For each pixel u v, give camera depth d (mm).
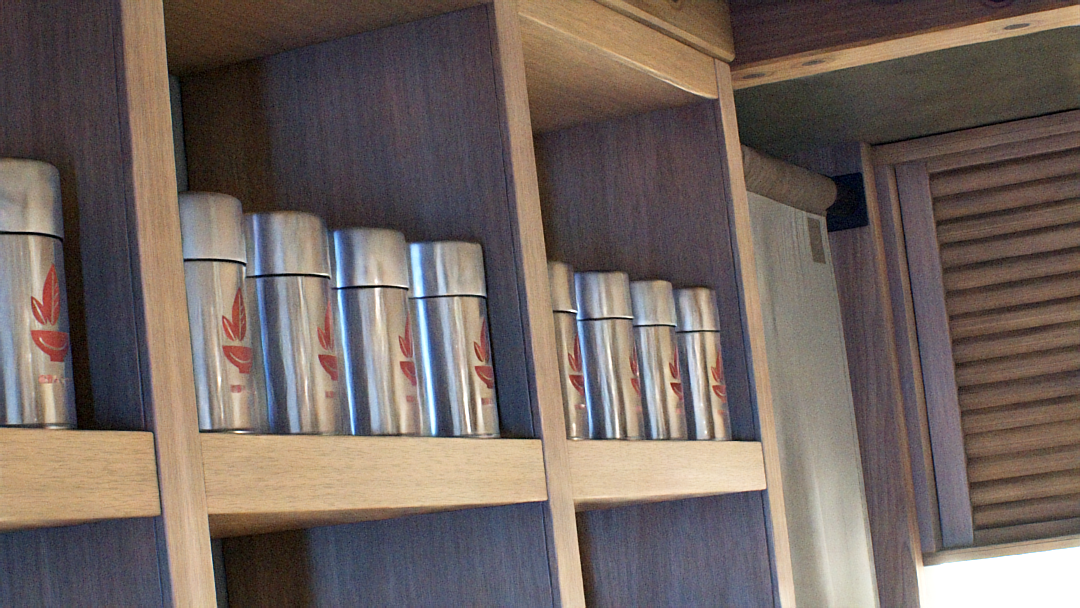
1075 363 2143
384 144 1191
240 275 909
